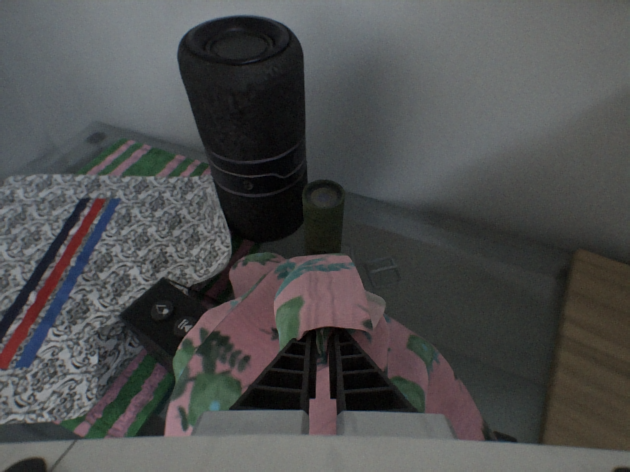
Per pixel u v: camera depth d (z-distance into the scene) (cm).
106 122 48.7
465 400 24.1
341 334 13.6
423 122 31.7
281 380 11.0
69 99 48.2
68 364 26.8
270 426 8.3
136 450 6.7
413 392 21.0
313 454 6.5
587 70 25.2
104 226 34.8
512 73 26.7
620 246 33.4
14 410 25.0
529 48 25.4
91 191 37.8
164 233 34.2
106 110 47.0
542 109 27.7
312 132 36.8
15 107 51.5
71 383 25.9
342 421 8.5
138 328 20.4
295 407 10.0
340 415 8.7
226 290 30.4
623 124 26.7
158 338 20.1
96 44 39.9
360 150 36.2
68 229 34.6
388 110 32.1
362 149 36.0
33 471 6.2
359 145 35.8
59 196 37.3
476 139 31.0
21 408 25.1
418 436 8.1
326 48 30.4
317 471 6.2
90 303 29.8
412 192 37.4
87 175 39.2
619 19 23.0
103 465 6.4
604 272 30.5
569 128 28.0
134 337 23.8
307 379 10.5
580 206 32.0
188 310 21.1
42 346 27.7
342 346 12.6
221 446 6.7
